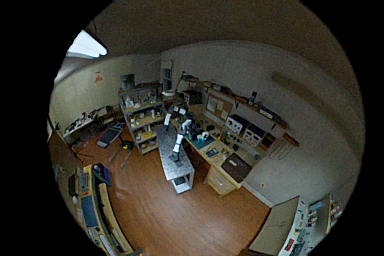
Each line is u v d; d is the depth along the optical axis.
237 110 1.328
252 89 1.040
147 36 0.708
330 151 0.393
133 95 2.684
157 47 1.516
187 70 1.812
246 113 1.235
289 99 0.737
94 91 1.347
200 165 2.035
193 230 0.922
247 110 1.207
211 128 1.635
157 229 0.783
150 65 2.490
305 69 0.448
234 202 1.428
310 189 0.613
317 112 0.502
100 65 1.078
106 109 1.840
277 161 1.059
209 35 0.818
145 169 1.631
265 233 0.672
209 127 1.582
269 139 0.892
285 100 0.778
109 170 1.241
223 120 1.588
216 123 1.710
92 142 1.483
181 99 1.682
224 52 1.070
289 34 0.227
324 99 0.386
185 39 1.057
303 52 0.304
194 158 2.160
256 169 1.388
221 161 1.181
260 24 0.300
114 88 1.954
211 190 1.600
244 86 1.104
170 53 2.061
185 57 1.694
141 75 2.484
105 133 1.222
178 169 0.943
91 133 1.518
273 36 0.378
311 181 0.619
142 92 2.903
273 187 1.183
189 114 1.330
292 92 0.680
